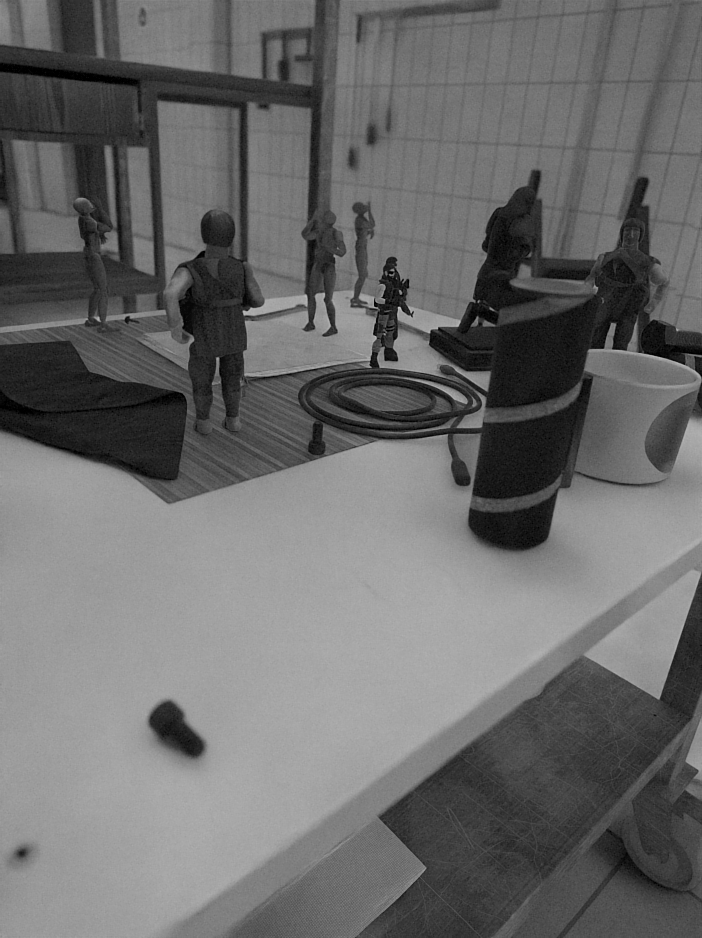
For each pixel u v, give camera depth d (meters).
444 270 3.672
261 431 0.550
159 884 0.214
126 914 0.205
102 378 0.617
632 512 0.465
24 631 0.317
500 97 3.191
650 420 0.479
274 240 4.671
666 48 2.594
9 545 0.380
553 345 0.352
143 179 5.757
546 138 3.075
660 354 0.659
